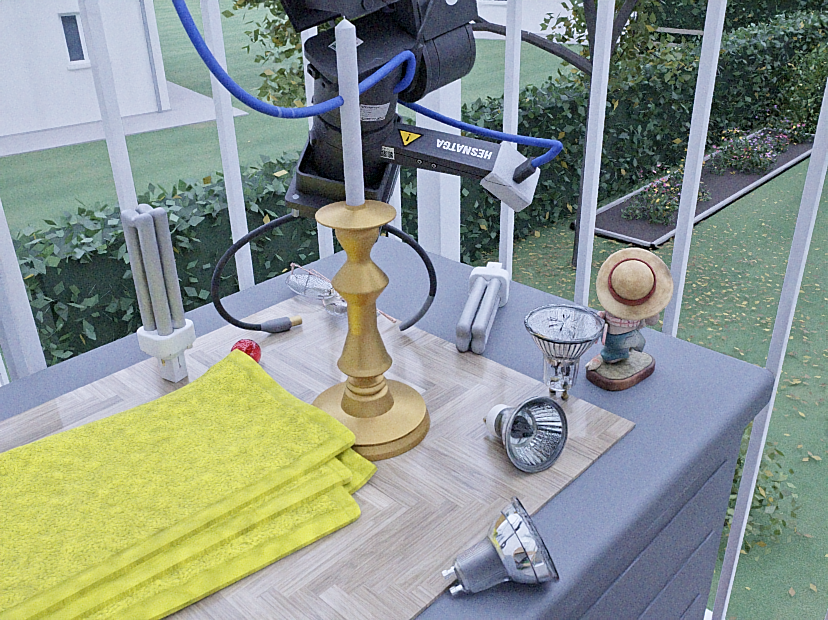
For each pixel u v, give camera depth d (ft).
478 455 1.706
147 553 1.394
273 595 1.370
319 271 2.618
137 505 1.508
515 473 1.649
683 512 1.897
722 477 2.058
